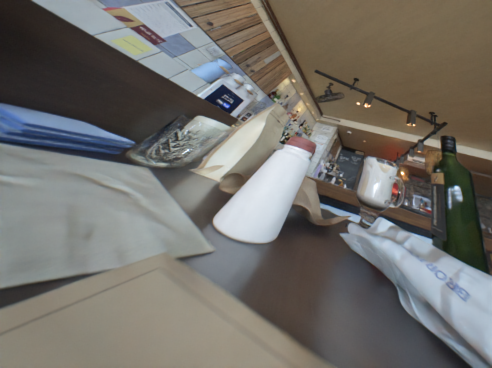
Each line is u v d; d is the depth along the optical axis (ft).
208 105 1.384
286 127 7.148
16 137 0.474
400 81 6.410
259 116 1.189
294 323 0.222
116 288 0.173
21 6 0.621
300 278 0.317
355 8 4.358
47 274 0.177
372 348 0.225
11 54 0.628
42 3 1.597
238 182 0.851
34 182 0.322
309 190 0.956
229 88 3.494
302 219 0.693
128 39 2.156
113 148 0.677
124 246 0.246
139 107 0.998
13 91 0.650
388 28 4.575
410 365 0.220
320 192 3.507
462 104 6.484
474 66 4.801
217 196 0.612
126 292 0.173
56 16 0.687
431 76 5.673
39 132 0.494
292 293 0.273
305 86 8.830
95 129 0.713
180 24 3.282
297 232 0.536
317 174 9.510
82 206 0.301
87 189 0.360
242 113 4.261
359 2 4.186
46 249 0.203
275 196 0.450
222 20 3.965
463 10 3.635
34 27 0.653
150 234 0.290
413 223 3.806
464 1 3.483
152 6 2.864
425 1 3.708
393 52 5.262
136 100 0.977
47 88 0.713
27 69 0.663
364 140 15.047
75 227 0.250
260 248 0.371
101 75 0.835
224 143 1.005
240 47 4.604
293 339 0.201
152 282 0.193
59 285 0.174
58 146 0.540
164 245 0.276
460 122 7.676
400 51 5.143
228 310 0.191
